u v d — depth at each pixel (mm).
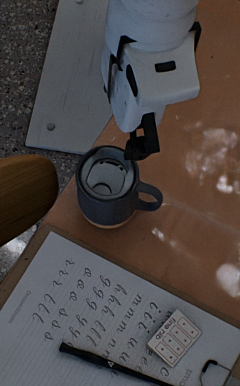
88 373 1339
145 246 1417
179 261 1408
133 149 1160
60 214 1439
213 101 1511
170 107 1508
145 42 1002
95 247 1418
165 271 1402
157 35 995
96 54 2421
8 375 1339
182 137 1487
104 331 1362
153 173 1463
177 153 1476
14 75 2416
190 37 1028
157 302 1377
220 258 1409
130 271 1399
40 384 1333
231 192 1449
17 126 2360
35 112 2359
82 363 1344
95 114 2354
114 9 1003
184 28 1004
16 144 2340
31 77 2413
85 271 1397
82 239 1423
